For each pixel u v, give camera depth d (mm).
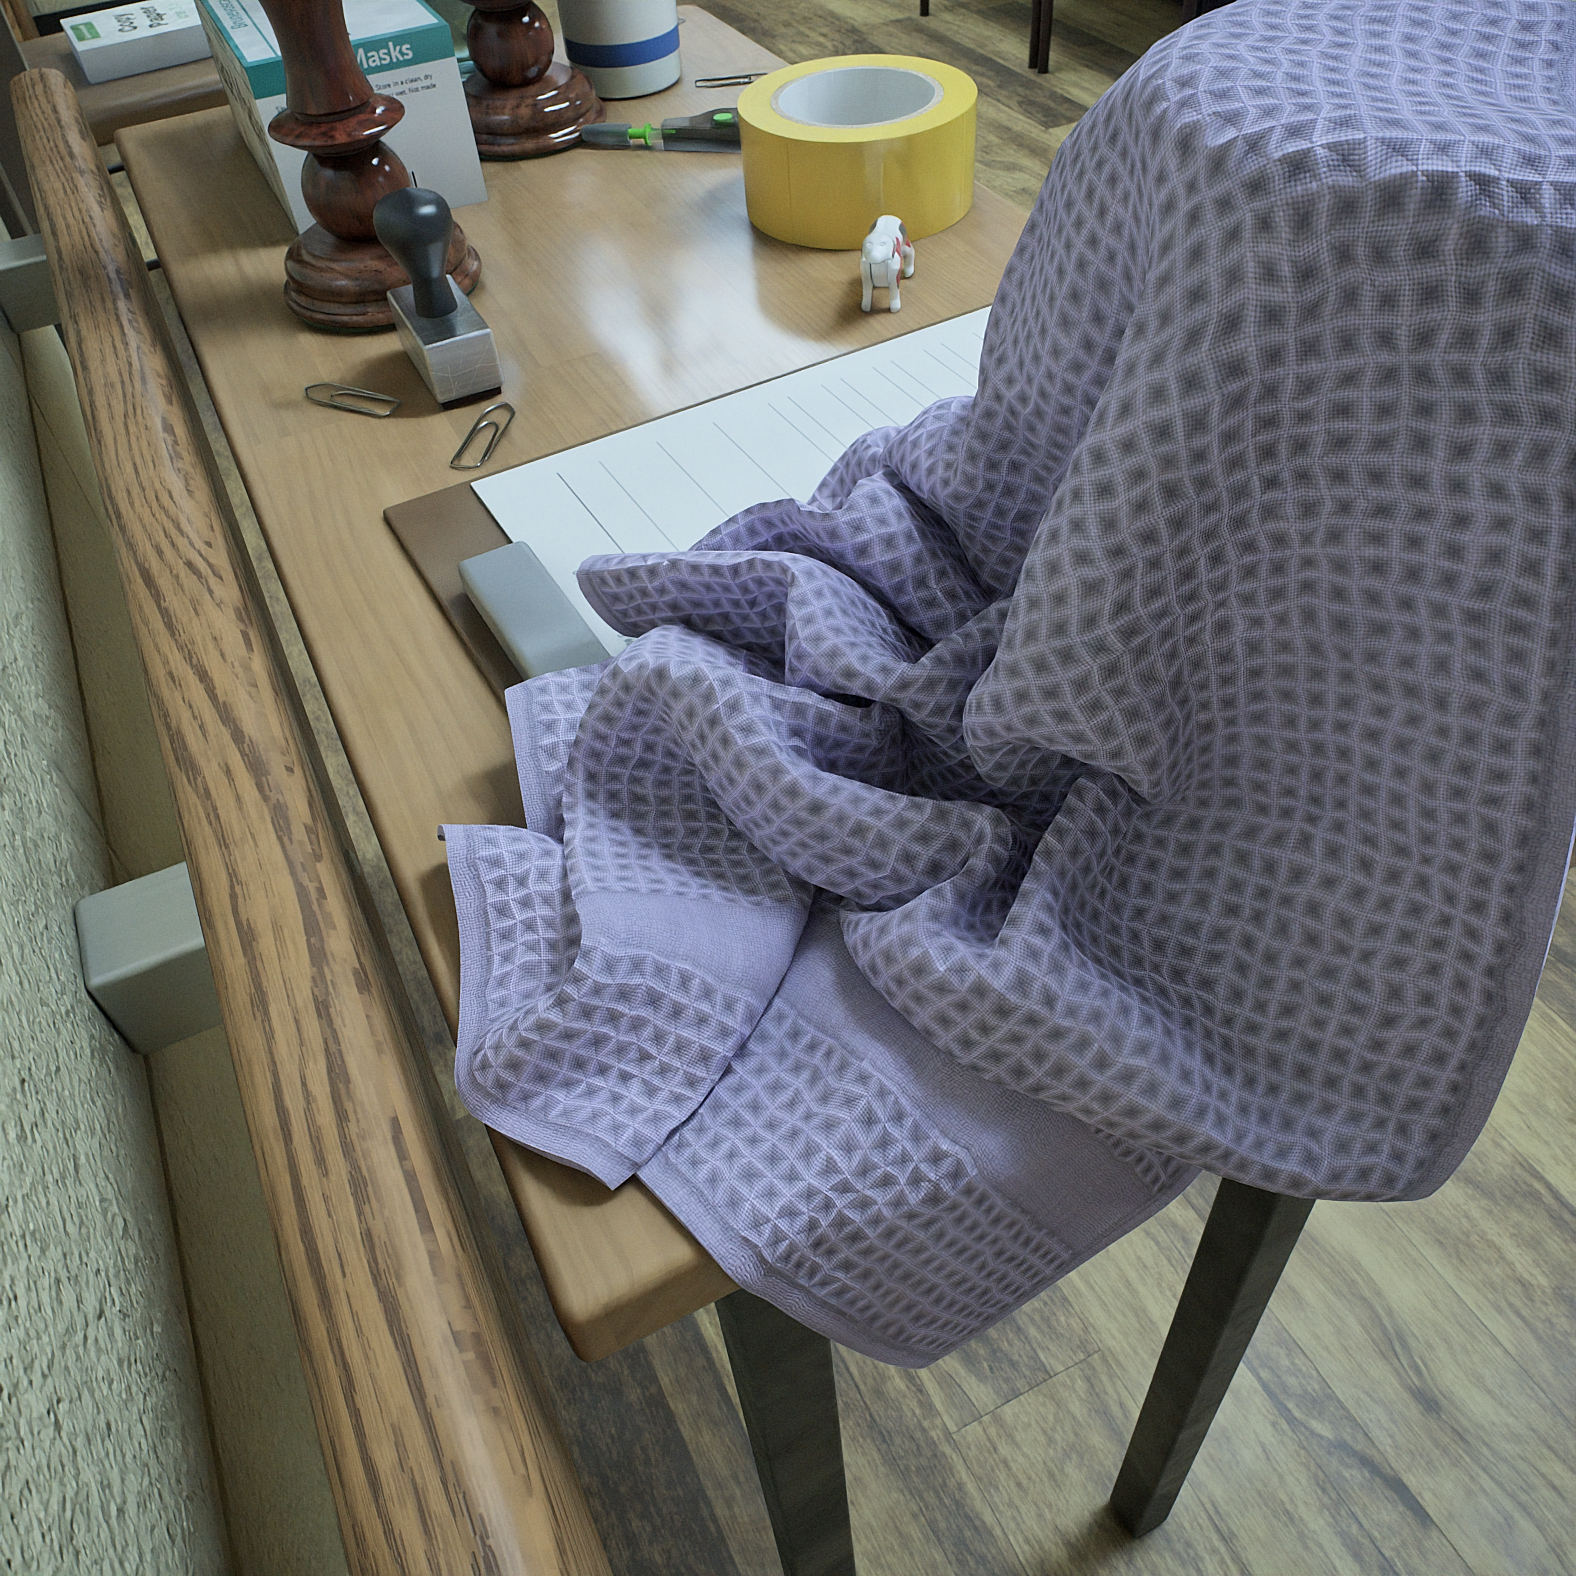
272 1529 372
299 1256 279
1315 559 272
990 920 322
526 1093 318
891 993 314
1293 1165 316
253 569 629
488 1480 246
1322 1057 319
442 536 491
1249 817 324
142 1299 342
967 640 345
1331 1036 318
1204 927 328
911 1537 1069
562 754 383
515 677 433
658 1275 296
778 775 328
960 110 628
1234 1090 315
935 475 368
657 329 602
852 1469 1106
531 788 380
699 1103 317
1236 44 257
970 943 308
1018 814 379
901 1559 1059
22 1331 265
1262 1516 1065
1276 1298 1184
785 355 578
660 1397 1155
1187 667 296
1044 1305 1191
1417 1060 311
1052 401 321
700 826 370
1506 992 294
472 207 708
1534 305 225
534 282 642
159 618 433
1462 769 279
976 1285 349
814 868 340
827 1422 550
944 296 607
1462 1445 1092
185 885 425
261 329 624
